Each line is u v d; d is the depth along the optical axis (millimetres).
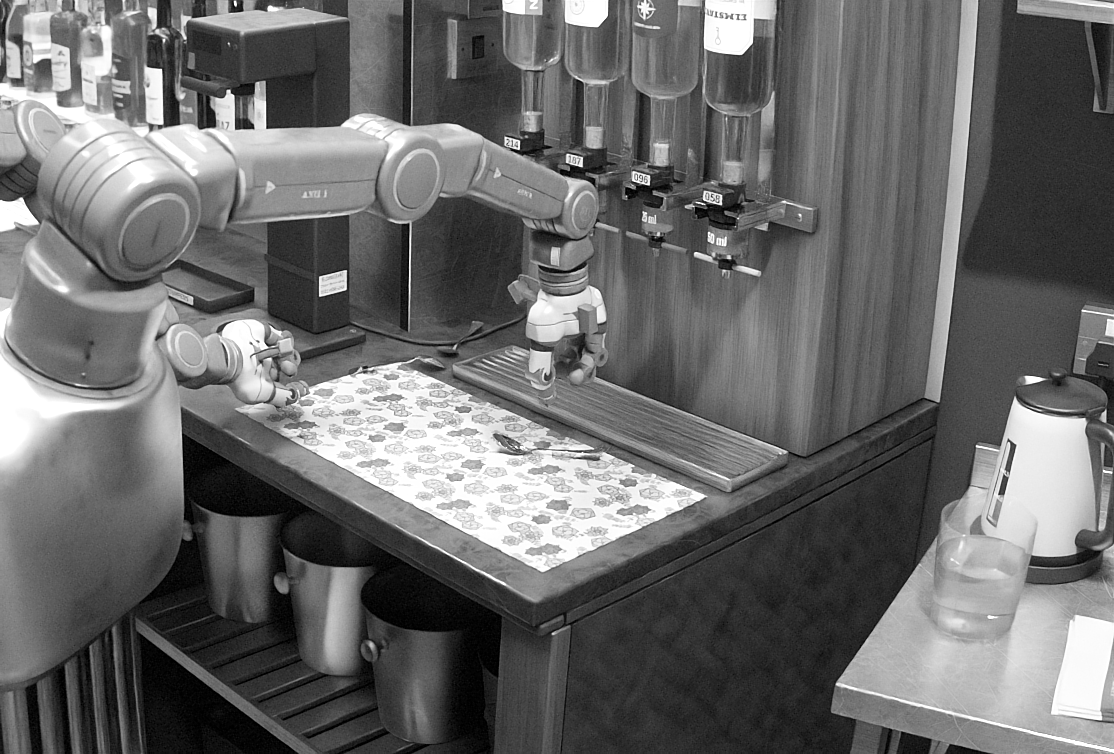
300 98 2341
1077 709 1503
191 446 2685
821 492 1947
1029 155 1972
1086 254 1942
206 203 1484
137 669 1663
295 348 2341
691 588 1813
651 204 1982
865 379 2007
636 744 1812
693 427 2036
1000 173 2001
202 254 2826
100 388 1482
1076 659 1594
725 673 1897
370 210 1666
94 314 1438
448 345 2386
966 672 1612
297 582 2366
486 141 1748
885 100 1922
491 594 1702
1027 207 1984
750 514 1857
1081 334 1910
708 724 1899
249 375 2046
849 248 1927
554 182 1836
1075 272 1955
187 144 1496
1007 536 1814
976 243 2036
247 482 2676
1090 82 1906
